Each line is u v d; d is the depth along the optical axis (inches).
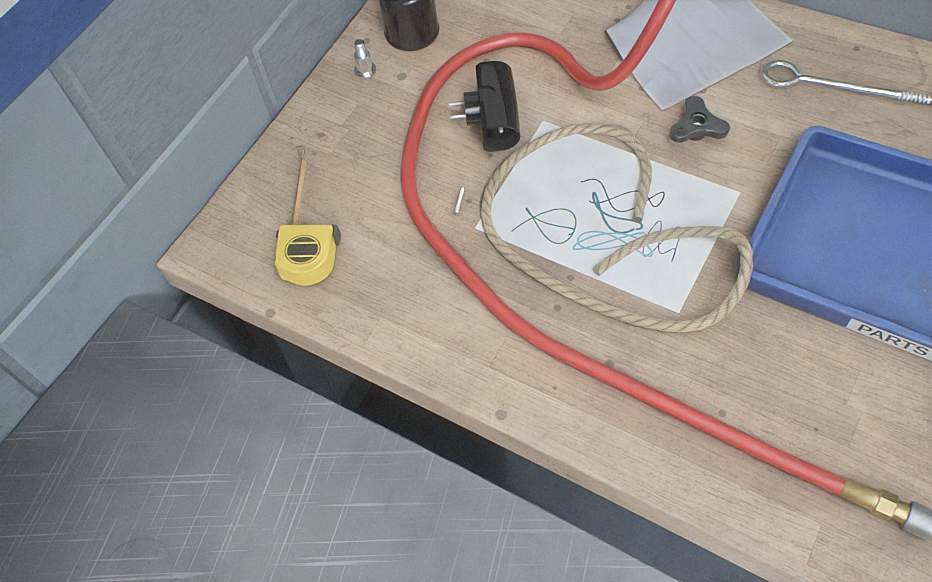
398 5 42.56
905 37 43.20
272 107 43.70
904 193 38.93
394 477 34.54
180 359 37.58
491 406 35.67
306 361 49.56
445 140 42.22
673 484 33.75
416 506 33.95
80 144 33.67
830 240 38.08
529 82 43.57
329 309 38.26
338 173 41.70
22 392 36.34
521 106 42.90
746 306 37.08
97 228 36.40
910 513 31.83
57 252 34.83
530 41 44.12
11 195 31.89
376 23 46.06
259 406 36.33
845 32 43.62
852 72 42.46
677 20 43.47
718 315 36.03
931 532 31.61
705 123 40.45
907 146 40.30
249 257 39.78
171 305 42.60
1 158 30.93
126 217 37.39
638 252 38.62
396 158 41.90
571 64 42.80
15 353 35.14
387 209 40.55
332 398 55.03
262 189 41.52
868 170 39.58
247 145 42.82
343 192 41.16
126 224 37.56
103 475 35.39
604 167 40.87
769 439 34.36
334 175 41.65
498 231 39.59
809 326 36.48
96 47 32.57
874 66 42.53
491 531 33.33
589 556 32.70
